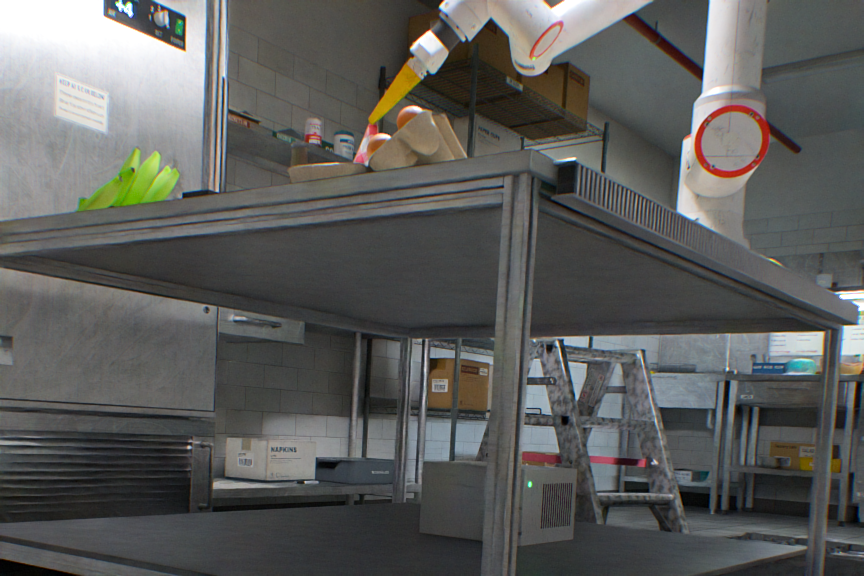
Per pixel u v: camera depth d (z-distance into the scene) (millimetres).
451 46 1809
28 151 2427
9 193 2396
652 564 1901
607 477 6734
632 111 6193
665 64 5413
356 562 1708
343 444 4593
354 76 4464
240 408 4077
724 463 6380
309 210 1375
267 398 4191
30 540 1784
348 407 4600
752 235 6790
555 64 5039
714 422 6734
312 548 1865
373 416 4747
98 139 2572
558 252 1659
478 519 2145
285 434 4291
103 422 2642
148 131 2688
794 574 2902
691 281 1899
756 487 6788
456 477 2178
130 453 2722
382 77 4553
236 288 2342
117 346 2659
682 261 1552
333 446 4540
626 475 6816
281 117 4137
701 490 7024
